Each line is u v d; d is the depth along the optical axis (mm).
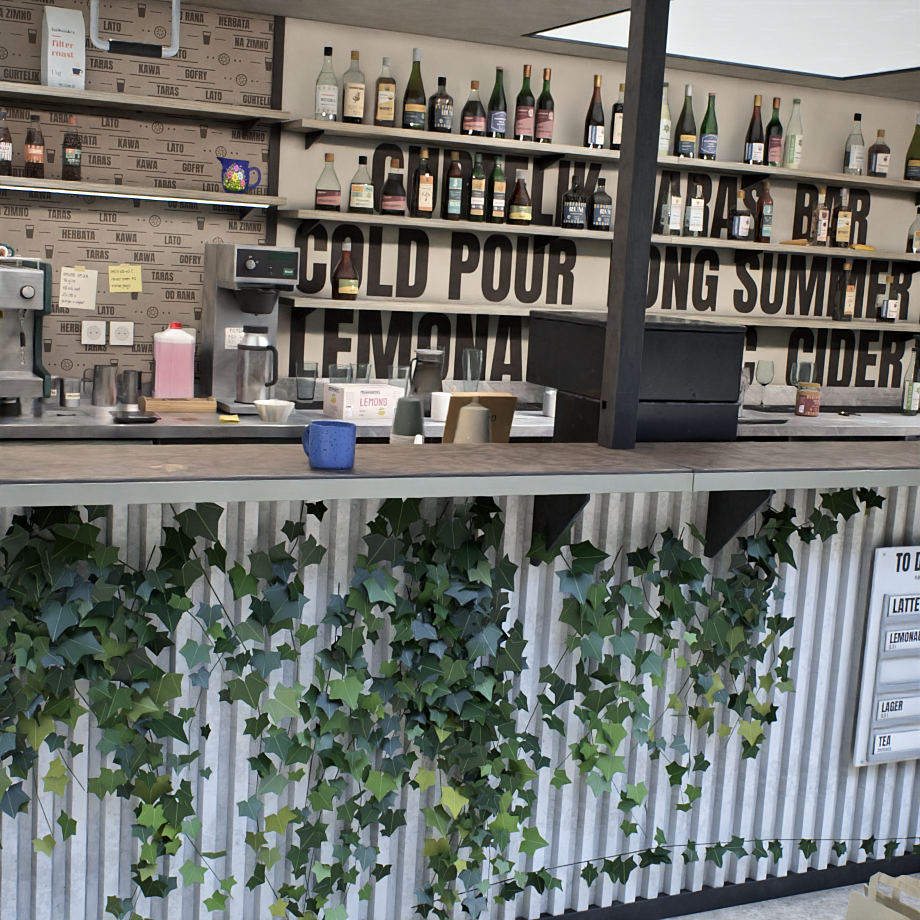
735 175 6019
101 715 2479
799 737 3288
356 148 5264
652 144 2885
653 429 3152
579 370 3191
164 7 4880
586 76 5633
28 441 4274
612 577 2987
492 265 5588
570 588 2827
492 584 2778
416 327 5488
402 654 2719
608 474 2659
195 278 5080
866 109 6264
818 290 6311
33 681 2409
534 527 2870
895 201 6420
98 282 4934
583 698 3029
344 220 5038
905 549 3280
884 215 6405
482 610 2766
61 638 2417
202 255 5078
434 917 2931
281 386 5273
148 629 2480
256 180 5119
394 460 2620
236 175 4894
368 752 2823
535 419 5179
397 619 2703
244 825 2710
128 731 2512
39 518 2357
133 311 5003
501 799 2857
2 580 2362
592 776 2951
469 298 5567
